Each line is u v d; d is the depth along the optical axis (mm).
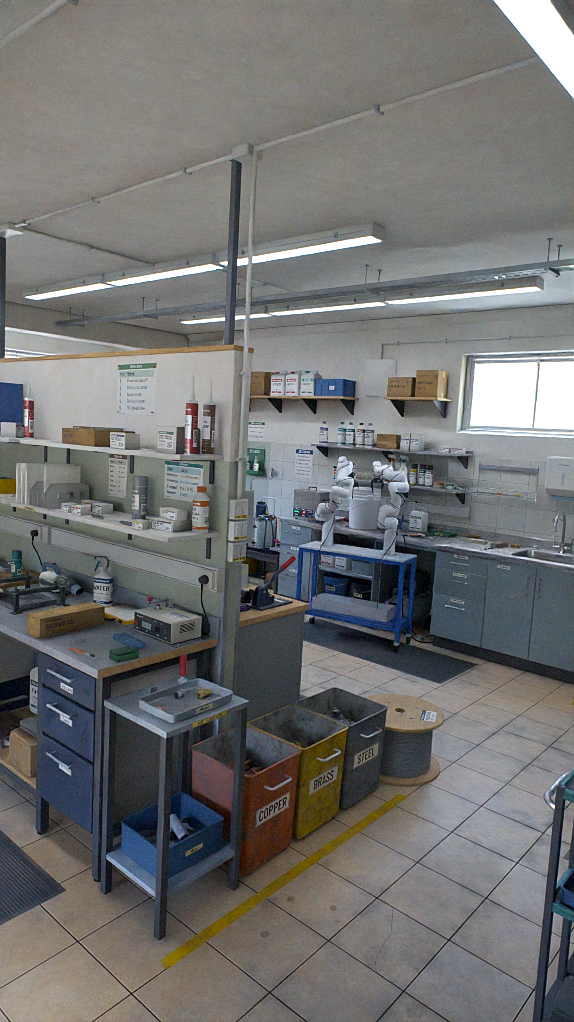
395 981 2155
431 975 2187
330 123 2406
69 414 3542
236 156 2670
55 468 3275
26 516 3891
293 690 3296
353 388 6682
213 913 2412
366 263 4378
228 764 2860
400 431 6413
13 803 3029
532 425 5690
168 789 2224
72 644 2660
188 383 2912
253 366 7634
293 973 2165
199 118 2446
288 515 7385
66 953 2195
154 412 3071
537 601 5010
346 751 3058
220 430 2794
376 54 1973
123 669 2491
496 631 5232
